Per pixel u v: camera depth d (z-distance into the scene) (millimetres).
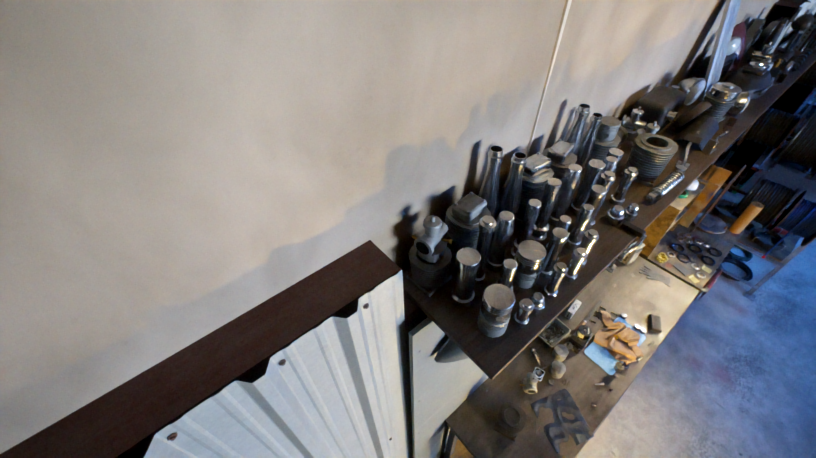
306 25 575
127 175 528
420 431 1805
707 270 2811
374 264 942
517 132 1223
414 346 1113
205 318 774
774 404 2941
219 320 804
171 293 684
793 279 3828
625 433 2806
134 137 508
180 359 764
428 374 1368
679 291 2652
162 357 758
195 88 523
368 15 633
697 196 2840
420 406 1545
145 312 670
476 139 1076
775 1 2670
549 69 1128
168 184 571
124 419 680
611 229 1324
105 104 468
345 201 852
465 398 2105
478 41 850
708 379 3093
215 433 782
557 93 1253
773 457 2678
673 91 1766
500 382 2198
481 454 1928
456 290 1068
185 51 492
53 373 621
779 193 3123
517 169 1110
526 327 1045
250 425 852
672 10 1503
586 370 2243
